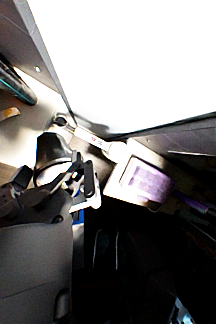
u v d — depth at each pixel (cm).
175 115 23.4
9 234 5.8
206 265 197.0
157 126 32.4
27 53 22.3
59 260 6.5
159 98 20.7
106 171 139.8
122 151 40.1
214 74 12.7
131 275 194.8
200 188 69.4
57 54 22.2
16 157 36.7
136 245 143.2
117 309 199.8
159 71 15.5
